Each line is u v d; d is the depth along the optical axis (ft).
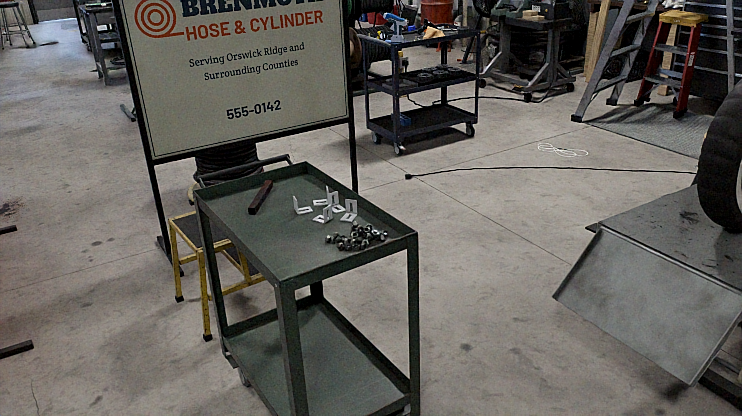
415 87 15.411
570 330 9.064
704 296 6.725
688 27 17.364
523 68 21.526
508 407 7.726
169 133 10.680
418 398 7.013
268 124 11.589
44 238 12.434
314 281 5.599
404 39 15.326
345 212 6.876
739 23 16.133
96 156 16.693
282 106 11.607
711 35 16.778
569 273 7.862
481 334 9.066
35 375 8.649
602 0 20.433
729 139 6.695
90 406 8.048
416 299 6.419
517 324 9.246
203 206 7.006
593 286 7.633
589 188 13.521
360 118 18.788
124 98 22.079
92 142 17.777
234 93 11.031
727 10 14.185
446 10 27.089
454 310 9.634
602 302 7.458
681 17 16.987
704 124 16.971
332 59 11.801
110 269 11.212
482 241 11.580
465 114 16.935
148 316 9.829
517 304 9.709
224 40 10.603
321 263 5.895
